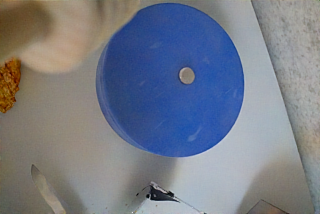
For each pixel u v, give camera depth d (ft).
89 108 1.318
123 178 1.351
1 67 1.112
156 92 1.231
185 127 1.271
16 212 1.134
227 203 1.544
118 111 1.172
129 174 1.363
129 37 1.209
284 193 1.692
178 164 1.457
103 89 1.174
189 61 1.297
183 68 1.231
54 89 1.267
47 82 1.258
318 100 1.645
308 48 1.595
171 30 1.279
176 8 1.299
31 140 1.217
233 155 1.577
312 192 1.890
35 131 1.226
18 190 1.182
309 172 1.865
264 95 1.684
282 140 1.711
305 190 1.756
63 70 0.178
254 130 1.640
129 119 1.185
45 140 1.238
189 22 1.317
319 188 1.828
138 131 1.195
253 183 1.614
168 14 1.282
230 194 1.554
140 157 1.388
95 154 1.313
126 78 1.191
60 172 1.251
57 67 0.175
